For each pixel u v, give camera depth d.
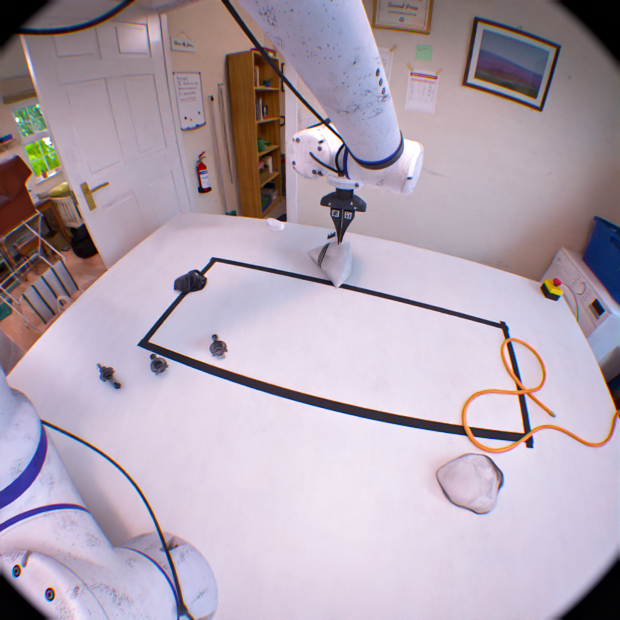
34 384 0.476
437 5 0.577
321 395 0.527
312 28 0.122
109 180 1.029
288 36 0.131
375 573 0.280
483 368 0.564
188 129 1.530
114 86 0.810
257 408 0.502
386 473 0.407
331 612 0.237
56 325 0.631
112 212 1.119
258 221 1.078
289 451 0.441
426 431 0.462
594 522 0.248
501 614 0.188
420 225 1.407
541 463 0.373
